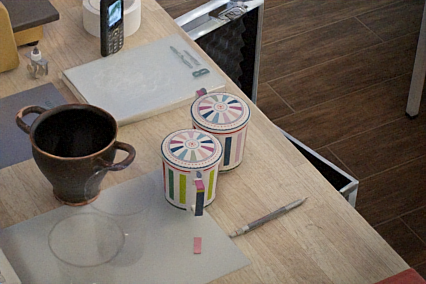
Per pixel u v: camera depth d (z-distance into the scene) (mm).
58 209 1774
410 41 3626
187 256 1702
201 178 1719
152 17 2159
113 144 1724
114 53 2067
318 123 3324
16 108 1955
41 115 1768
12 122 1927
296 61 3545
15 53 2010
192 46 2091
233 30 2963
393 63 3540
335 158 3211
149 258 1698
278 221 1757
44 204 1782
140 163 1854
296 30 3667
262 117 1942
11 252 1706
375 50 3589
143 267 1685
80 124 1802
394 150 3238
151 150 1878
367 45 3609
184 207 1756
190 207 1753
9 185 1814
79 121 1800
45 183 1818
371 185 3130
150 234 1735
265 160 1861
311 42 3619
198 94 1856
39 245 1717
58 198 1782
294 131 3297
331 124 3321
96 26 2098
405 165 3191
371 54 3574
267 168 1847
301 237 1732
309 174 1836
